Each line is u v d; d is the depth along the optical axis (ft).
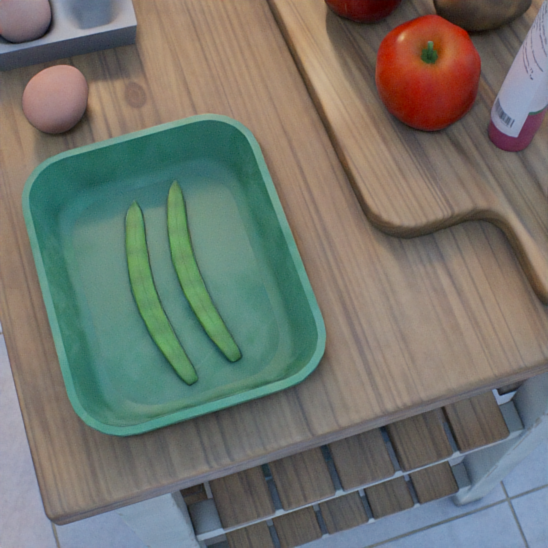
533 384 3.175
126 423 1.914
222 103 2.303
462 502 4.609
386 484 4.246
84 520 4.705
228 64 2.348
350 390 2.022
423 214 2.111
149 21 2.401
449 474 4.264
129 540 4.668
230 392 1.998
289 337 2.054
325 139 2.264
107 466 1.956
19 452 4.838
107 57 2.357
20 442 4.859
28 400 2.010
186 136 2.168
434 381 2.029
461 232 2.168
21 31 2.248
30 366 2.040
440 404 2.076
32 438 1.979
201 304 2.062
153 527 2.750
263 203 2.105
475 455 4.109
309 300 1.976
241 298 2.098
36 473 1.954
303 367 1.924
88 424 1.871
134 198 2.195
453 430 3.324
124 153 2.150
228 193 2.200
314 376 2.034
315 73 2.258
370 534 4.683
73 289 2.091
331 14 2.328
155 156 2.182
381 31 2.308
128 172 2.192
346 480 3.250
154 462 1.960
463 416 3.339
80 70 2.342
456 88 2.061
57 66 2.209
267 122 2.282
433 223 2.113
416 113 2.093
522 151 2.176
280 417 1.998
